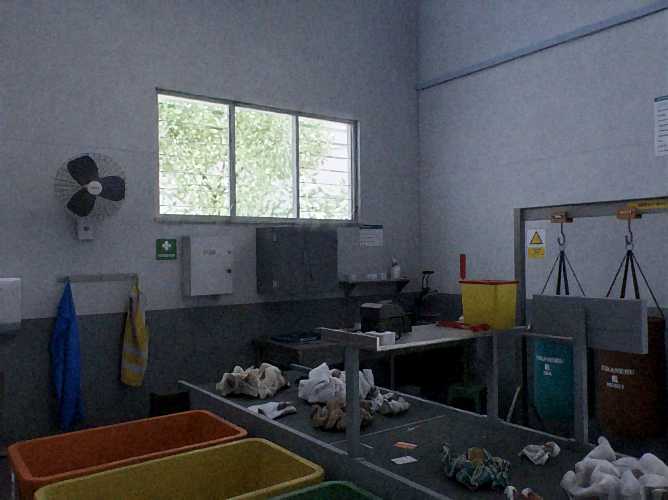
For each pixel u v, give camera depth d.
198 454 2.416
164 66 4.499
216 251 4.576
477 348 5.514
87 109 4.163
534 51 4.967
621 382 3.730
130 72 4.346
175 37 4.554
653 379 3.682
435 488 1.971
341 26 5.524
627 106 4.367
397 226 5.929
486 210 5.416
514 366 5.183
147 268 4.405
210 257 4.546
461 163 5.653
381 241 5.789
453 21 5.726
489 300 2.484
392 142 5.898
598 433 4.569
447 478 2.056
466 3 5.594
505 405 5.265
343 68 5.534
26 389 3.919
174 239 4.526
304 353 4.437
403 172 5.985
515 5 5.151
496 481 1.962
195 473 2.403
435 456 2.276
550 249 4.886
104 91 4.234
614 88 4.445
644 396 3.685
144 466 2.282
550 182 4.882
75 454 2.697
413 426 2.667
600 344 2.281
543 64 4.930
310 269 4.948
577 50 4.685
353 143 5.662
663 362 3.733
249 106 4.989
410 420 2.762
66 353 3.964
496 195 5.324
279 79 5.112
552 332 2.447
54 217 4.029
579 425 2.314
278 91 5.104
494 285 2.460
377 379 5.750
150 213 4.422
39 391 3.965
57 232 4.039
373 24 5.761
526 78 5.063
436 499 1.830
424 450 2.345
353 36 5.610
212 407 3.154
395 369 5.894
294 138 5.289
